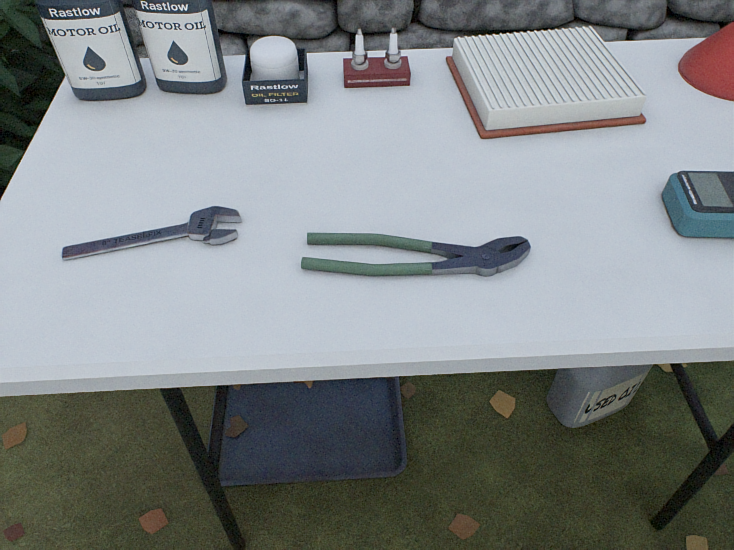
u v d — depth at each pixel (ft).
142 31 2.770
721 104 2.872
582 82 2.771
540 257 2.226
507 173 2.550
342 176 2.548
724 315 2.041
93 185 2.522
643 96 2.692
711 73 2.906
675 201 2.303
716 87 2.894
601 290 2.118
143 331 2.018
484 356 1.973
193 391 4.665
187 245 2.284
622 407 4.465
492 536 3.930
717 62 2.892
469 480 4.177
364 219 2.371
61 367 1.934
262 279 2.167
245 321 2.042
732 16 7.231
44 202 2.454
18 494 4.147
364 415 4.492
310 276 2.174
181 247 2.277
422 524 3.983
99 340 1.995
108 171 2.583
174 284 2.155
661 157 2.611
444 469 4.231
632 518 4.000
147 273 2.191
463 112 2.854
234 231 2.274
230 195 2.473
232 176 2.554
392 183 2.515
